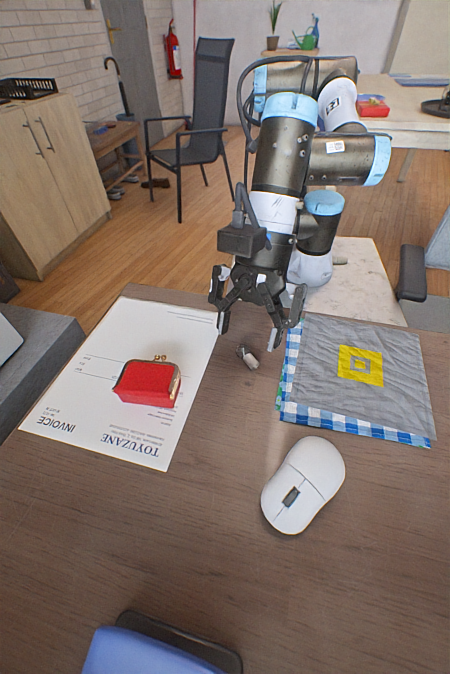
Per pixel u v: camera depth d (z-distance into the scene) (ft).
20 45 6.082
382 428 1.217
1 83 5.626
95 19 7.826
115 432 1.241
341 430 1.215
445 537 0.972
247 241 0.954
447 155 10.302
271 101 1.015
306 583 0.903
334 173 1.309
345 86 1.498
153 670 0.635
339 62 1.543
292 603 0.873
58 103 5.450
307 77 1.562
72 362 1.498
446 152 10.512
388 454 1.156
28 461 1.169
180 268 6.111
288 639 0.823
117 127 8.228
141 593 0.895
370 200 8.051
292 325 1.262
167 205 8.124
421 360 1.452
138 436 1.227
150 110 11.191
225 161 7.269
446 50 9.177
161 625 0.811
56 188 5.747
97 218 7.047
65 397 1.361
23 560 0.956
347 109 1.408
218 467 1.138
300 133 1.019
